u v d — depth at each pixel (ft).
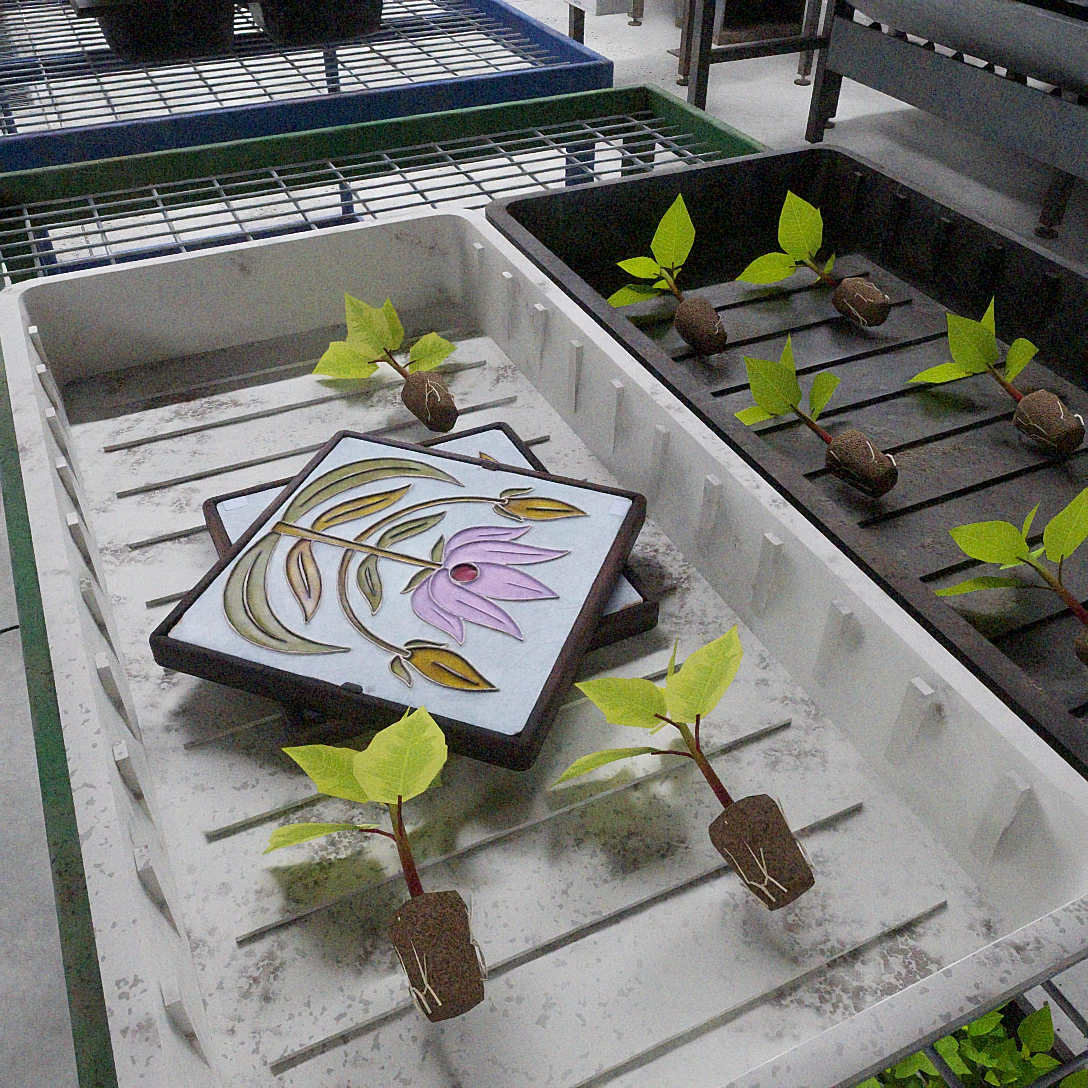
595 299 1.877
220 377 2.010
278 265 2.073
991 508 1.725
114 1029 0.864
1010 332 2.131
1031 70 8.130
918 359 2.101
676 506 1.614
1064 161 7.795
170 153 2.821
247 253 2.036
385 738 1.053
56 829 1.172
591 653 1.462
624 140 3.371
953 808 1.193
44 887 4.105
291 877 1.187
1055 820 1.064
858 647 1.290
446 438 1.781
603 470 1.795
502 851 1.215
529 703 1.271
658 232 2.088
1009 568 1.609
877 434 1.891
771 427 1.894
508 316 2.036
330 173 3.037
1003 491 1.761
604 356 1.731
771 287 2.324
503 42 3.922
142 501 1.722
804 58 12.084
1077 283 1.975
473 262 2.127
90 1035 0.995
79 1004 1.018
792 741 1.344
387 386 2.005
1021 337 2.109
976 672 1.198
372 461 1.658
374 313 1.898
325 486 1.603
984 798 1.147
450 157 3.167
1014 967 0.910
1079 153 7.665
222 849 1.214
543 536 1.517
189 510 1.704
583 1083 1.015
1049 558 1.427
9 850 4.232
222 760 1.314
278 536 1.512
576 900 1.158
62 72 3.582
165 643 1.341
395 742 1.058
